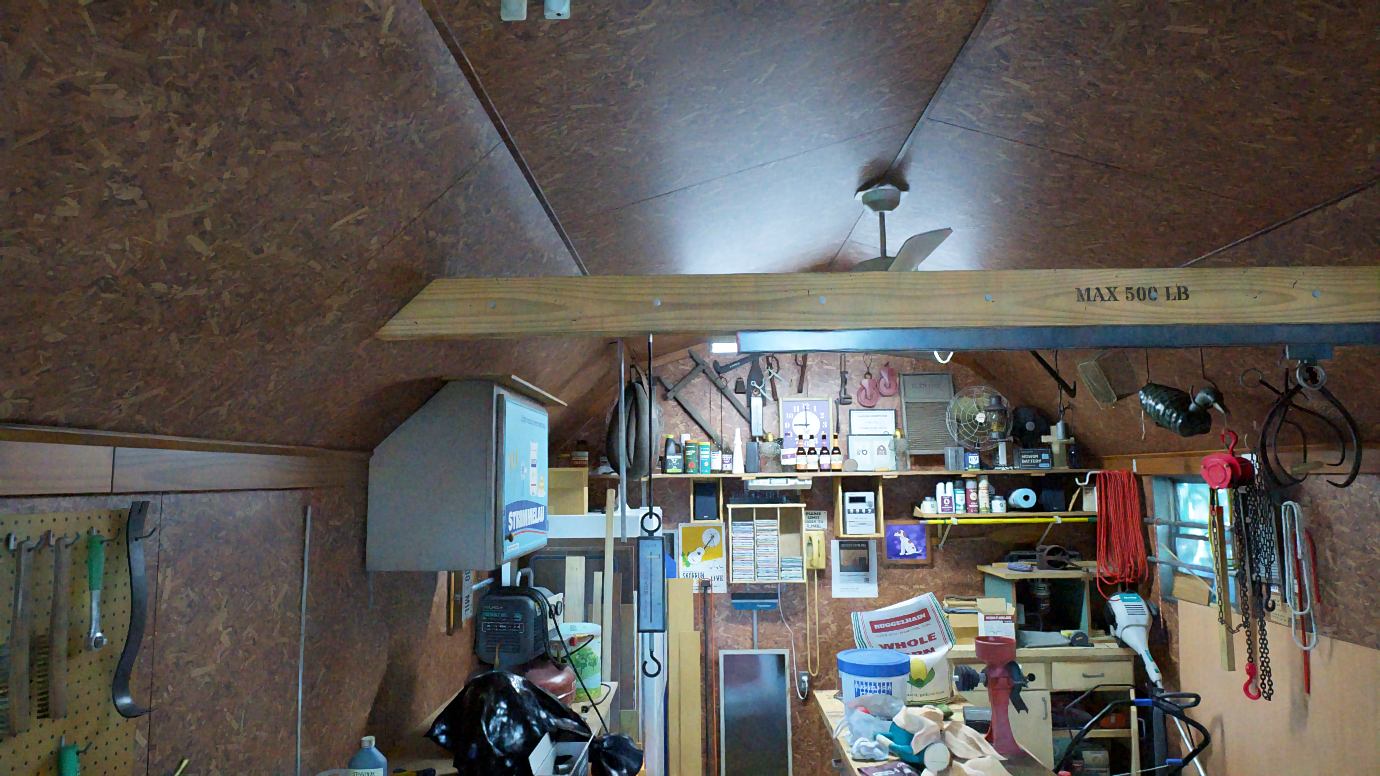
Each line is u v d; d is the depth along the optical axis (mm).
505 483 2634
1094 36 1752
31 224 976
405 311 1940
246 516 1910
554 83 1533
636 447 4246
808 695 4788
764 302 1924
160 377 1424
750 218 2770
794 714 4776
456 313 1936
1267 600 3156
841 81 1907
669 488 4951
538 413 3186
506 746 2412
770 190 2541
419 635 3068
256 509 1954
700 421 4954
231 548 1845
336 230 1483
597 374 4388
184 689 1664
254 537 1943
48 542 1283
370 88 1251
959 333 1919
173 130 1030
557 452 4991
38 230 991
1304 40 1578
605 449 4987
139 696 1528
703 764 4753
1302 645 3134
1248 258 2522
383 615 2725
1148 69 1808
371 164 1406
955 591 4841
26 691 1191
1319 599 3056
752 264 3428
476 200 1801
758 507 4920
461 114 1494
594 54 1476
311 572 2226
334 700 2349
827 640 4823
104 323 1209
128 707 1432
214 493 1784
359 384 2108
